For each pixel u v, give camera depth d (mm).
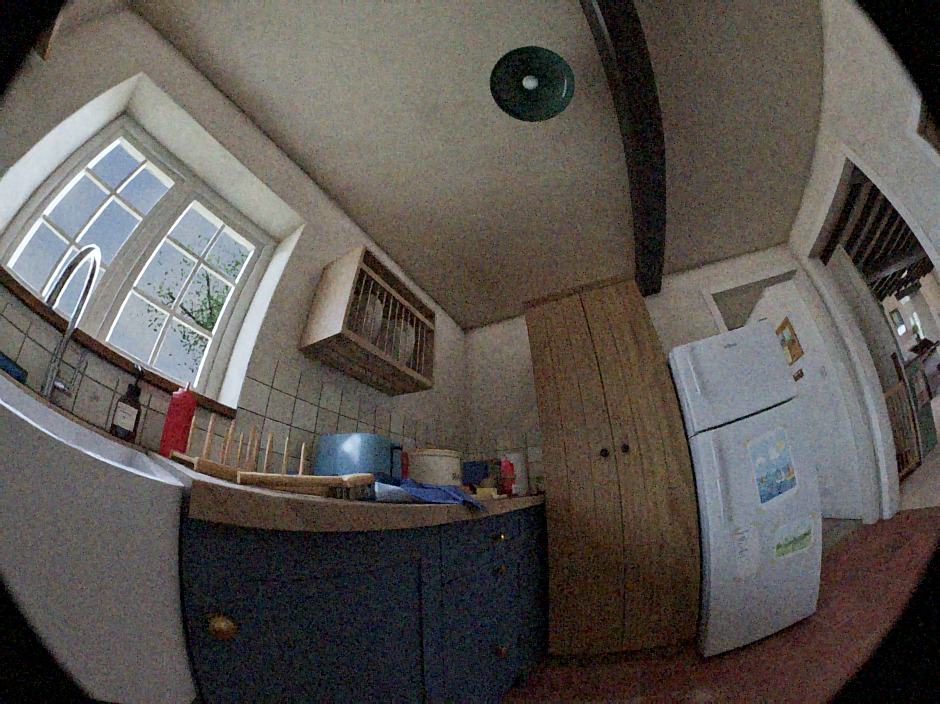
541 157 1169
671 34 527
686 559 728
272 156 983
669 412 1059
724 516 667
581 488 1103
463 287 1997
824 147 531
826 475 915
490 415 2012
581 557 950
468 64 801
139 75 308
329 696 168
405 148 1130
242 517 202
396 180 1276
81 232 369
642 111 795
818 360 1147
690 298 1652
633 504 963
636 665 543
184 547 152
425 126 1041
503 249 1694
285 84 769
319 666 195
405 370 1162
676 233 1482
